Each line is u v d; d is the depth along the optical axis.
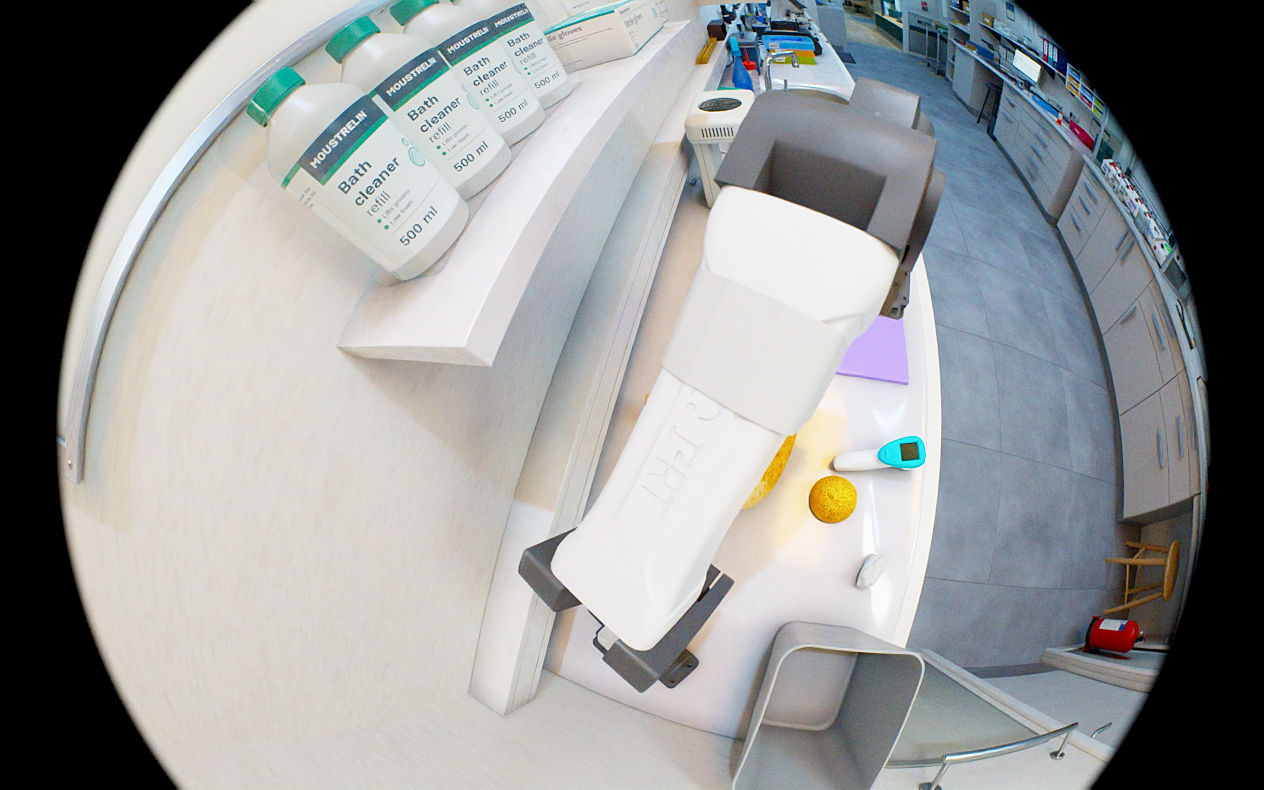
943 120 1.555
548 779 0.269
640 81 0.215
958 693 0.511
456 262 0.171
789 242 0.091
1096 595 0.521
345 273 0.198
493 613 0.417
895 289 0.211
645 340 0.685
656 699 0.487
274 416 0.167
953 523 1.070
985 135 1.356
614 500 0.139
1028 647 0.701
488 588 0.428
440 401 0.323
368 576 0.258
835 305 0.087
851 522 0.478
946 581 1.015
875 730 0.263
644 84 0.222
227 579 0.123
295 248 0.151
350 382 0.227
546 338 0.462
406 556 0.302
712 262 0.105
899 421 0.490
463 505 0.373
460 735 0.295
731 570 0.519
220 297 0.106
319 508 0.211
